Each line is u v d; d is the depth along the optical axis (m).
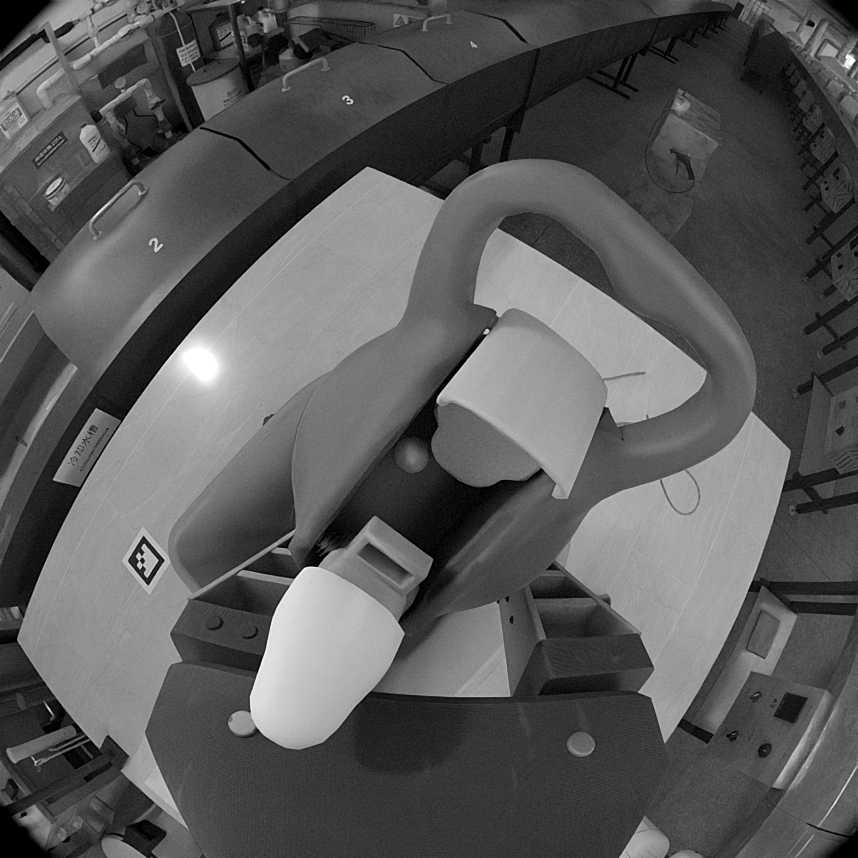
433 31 0.863
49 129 0.786
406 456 0.098
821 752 0.441
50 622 0.470
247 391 0.626
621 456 0.064
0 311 1.033
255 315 0.665
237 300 0.672
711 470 0.642
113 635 0.489
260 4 1.345
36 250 1.315
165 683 0.060
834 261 1.424
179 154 0.640
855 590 0.739
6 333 0.581
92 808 0.721
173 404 0.611
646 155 1.309
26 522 0.503
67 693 0.432
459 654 0.368
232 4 1.077
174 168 0.625
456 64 0.887
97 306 0.565
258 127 0.668
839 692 0.531
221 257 0.694
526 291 0.711
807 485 1.299
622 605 0.570
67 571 0.507
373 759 0.054
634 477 0.065
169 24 1.014
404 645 0.535
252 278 0.686
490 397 0.052
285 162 0.717
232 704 0.058
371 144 0.832
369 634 0.060
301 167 0.722
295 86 0.722
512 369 0.056
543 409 0.054
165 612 0.516
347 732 0.058
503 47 0.963
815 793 0.352
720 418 0.051
